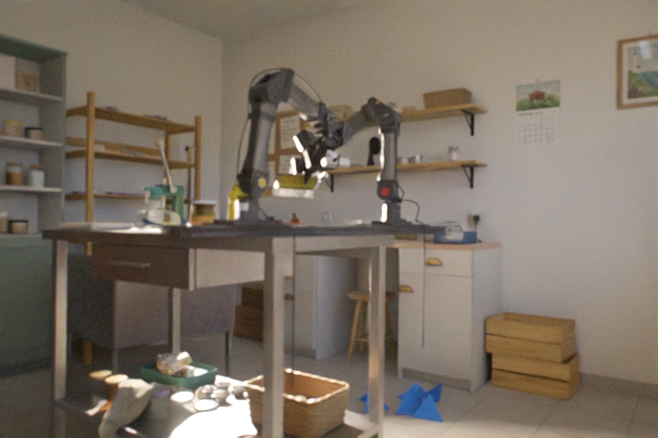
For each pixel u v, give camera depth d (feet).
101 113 11.369
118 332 8.127
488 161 10.673
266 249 4.324
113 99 12.499
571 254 9.741
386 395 8.942
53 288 6.566
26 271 9.855
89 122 10.590
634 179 9.155
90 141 10.611
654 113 8.988
